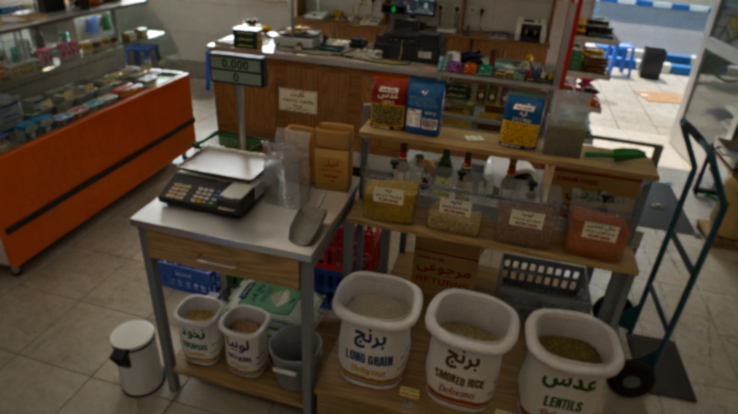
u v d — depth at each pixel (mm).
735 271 3212
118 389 2201
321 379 1991
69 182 2987
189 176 1920
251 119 4091
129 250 3093
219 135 4201
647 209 3873
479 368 1759
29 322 2518
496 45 4860
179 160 4219
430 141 1767
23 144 2678
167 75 3984
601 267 1786
